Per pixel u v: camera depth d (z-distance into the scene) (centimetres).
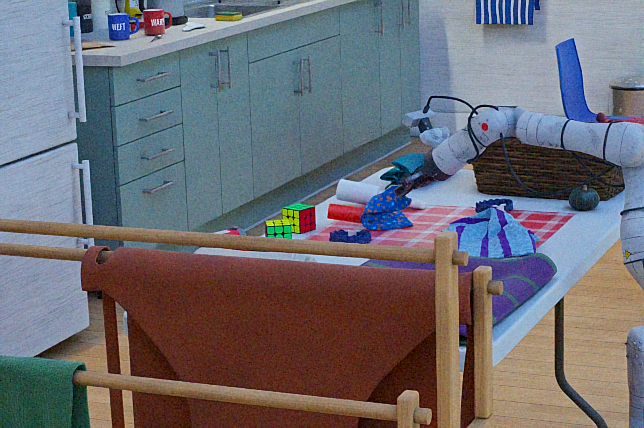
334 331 261.1
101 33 642.7
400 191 375.8
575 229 375.0
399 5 838.9
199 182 644.1
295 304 262.4
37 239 522.7
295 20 720.0
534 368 510.2
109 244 593.9
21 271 515.2
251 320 266.7
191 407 274.6
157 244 615.2
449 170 365.4
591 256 357.4
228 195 668.6
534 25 864.4
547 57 865.5
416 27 864.3
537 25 863.8
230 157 668.2
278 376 267.0
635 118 656.5
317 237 375.4
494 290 251.6
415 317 254.6
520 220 385.0
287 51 714.4
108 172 587.4
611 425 459.3
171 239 252.3
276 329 265.2
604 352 523.2
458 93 889.3
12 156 506.8
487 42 876.6
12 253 285.6
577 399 427.9
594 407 474.0
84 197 593.7
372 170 817.4
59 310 537.3
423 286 253.9
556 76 865.8
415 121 367.6
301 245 243.9
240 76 672.4
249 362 268.6
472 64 882.6
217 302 268.0
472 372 259.7
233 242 248.2
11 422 250.9
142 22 654.3
